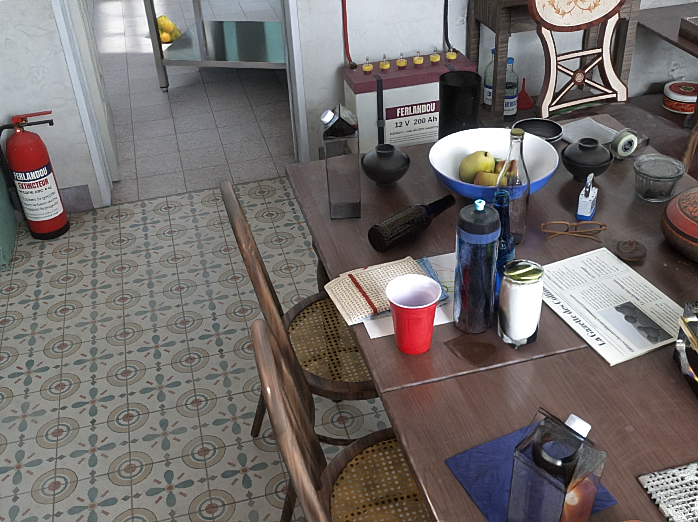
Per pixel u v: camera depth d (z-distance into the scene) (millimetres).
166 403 2385
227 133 3937
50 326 2720
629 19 3166
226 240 3123
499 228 1300
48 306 2815
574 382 1304
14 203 3137
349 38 3266
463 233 1298
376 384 1332
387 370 1348
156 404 2384
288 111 4125
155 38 4245
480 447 1196
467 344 1392
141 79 4594
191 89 4434
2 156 3026
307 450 1473
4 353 2613
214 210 3319
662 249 1608
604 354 1350
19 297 2868
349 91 3207
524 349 1377
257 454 2203
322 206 1811
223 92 4377
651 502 1102
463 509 1107
